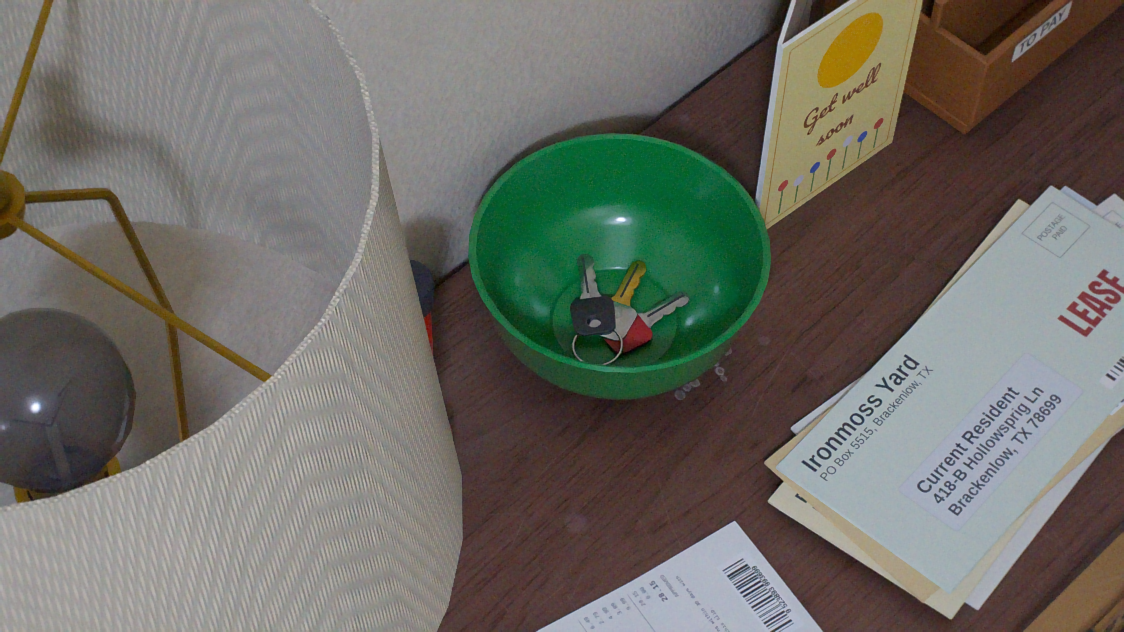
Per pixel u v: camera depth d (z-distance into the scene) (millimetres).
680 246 1163
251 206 834
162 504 588
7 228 640
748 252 1122
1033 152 1233
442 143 1119
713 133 1237
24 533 575
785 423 1124
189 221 859
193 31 745
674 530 1085
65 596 598
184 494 591
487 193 1120
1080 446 1103
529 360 1085
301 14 687
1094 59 1275
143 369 1044
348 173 750
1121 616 1694
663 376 1070
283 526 631
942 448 1100
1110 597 1610
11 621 600
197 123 796
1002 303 1153
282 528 631
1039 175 1223
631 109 1248
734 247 1137
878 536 1069
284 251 852
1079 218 1188
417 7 1028
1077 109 1252
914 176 1221
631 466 1107
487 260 1121
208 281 1039
